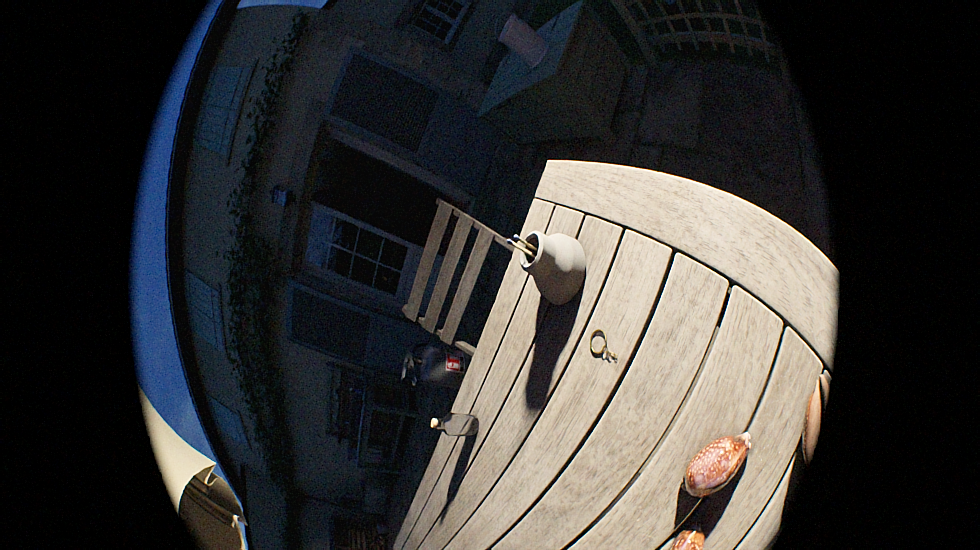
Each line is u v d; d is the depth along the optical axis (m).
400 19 2.769
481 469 0.381
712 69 0.427
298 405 2.694
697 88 0.547
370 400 2.700
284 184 1.825
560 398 0.278
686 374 0.144
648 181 0.220
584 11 0.742
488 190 2.564
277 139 1.600
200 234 1.198
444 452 0.526
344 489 3.681
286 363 2.436
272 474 2.581
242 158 1.389
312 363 2.629
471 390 0.484
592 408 0.231
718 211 0.132
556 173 0.393
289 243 2.059
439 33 5.529
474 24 3.292
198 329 1.380
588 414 0.234
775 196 0.230
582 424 0.237
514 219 1.905
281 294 2.172
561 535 0.199
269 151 1.590
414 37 3.032
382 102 2.012
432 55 2.034
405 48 1.886
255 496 2.098
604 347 0.238
